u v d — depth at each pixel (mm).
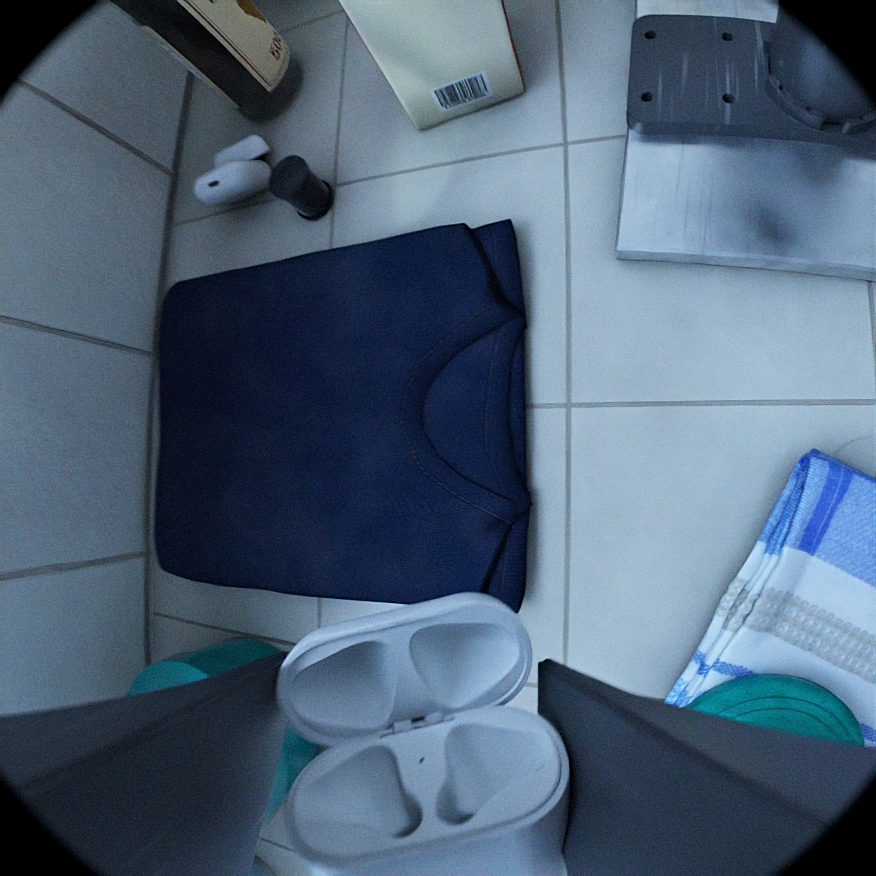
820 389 214
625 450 243
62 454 286
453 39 224
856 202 198
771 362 222
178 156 365
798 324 219
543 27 269
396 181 295
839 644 193
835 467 192
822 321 215
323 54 322
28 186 254
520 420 255
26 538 262
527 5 273
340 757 74
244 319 302
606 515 245
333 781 72
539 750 71
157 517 315
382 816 71
